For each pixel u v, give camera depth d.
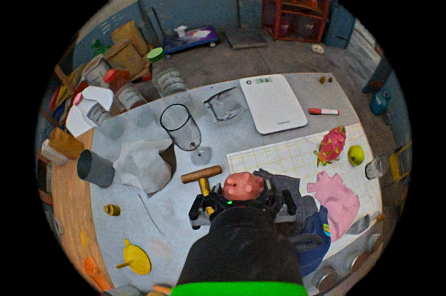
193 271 0.080
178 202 0.422
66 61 1.151
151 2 1.163
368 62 1.773
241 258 0.081
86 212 0.421
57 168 0.507
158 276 0.344
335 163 0.418
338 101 0.492
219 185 0.272
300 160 0.432
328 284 0.240
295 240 0.116
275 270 0.071
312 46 1.734
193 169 0.450
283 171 0.427
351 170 0.403
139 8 1.178
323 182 0.379
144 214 0.415
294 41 1.854
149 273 0.347
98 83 1.450
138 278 0.338
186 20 1.681
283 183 0.398
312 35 1.841
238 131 0.478
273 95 0.492
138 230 0.399
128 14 1.189
